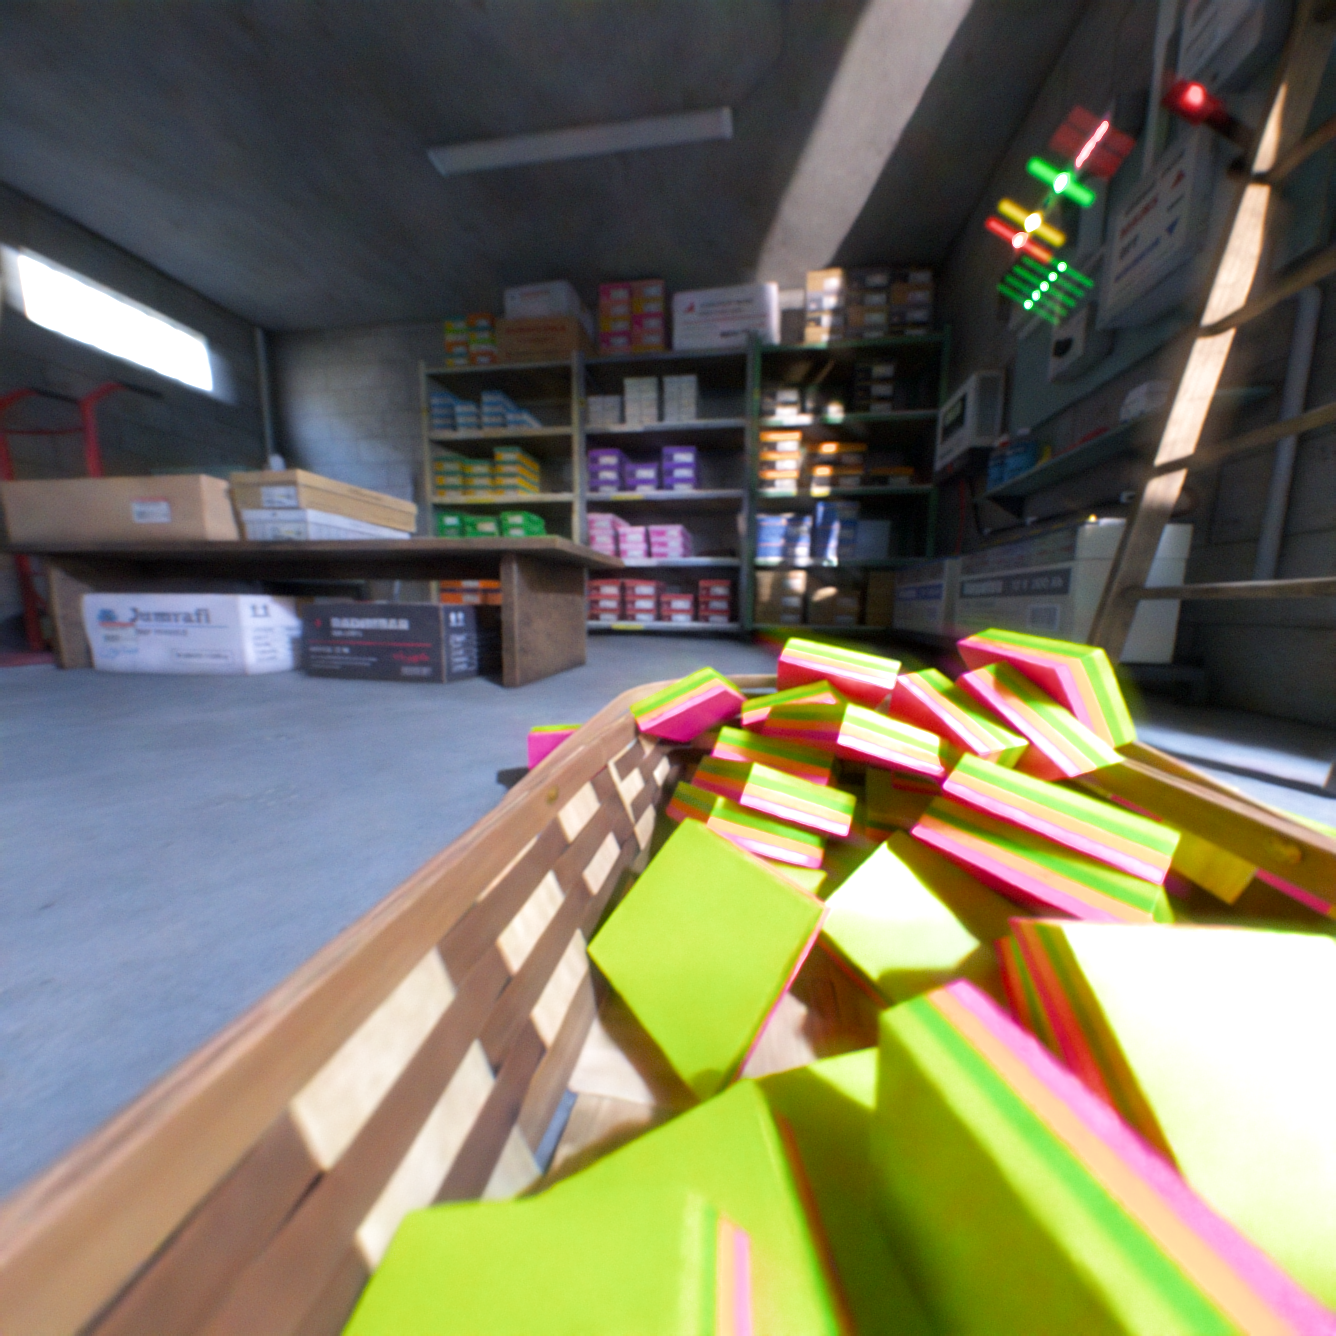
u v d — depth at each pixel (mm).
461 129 1518
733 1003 149
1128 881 151
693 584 2510
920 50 1289
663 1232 77
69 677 935
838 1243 100
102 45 1300
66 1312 55
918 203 1775
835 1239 101
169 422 2248
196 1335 66
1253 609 744
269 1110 79
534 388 2354
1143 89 978
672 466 2084
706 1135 106
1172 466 651
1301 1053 100
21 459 1801
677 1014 154
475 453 2470
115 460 2064
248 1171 78
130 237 1988
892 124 1487
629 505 2336
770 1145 101
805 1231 91
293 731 567
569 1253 79
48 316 2490
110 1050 164
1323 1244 81
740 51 1296
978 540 1673
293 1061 83
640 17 1224
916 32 1248
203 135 1548
